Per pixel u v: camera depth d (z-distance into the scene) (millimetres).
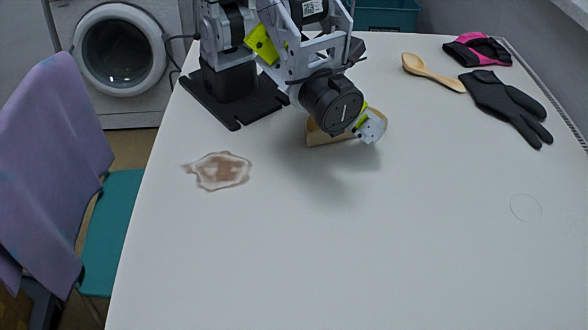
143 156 1694
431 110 703
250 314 421
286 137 645
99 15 1361
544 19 903
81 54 1476
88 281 739
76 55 1469
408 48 880
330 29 460
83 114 854
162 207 535
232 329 406
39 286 1059
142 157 1689
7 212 545
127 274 452
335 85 424
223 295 438
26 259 577
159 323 405
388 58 841
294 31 395
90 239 823
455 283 444
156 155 614
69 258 696
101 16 1364
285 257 480
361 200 547
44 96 702
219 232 506
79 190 831
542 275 439
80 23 1377
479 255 472
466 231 502
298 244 494
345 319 417
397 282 450
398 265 468
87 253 793
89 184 867
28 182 623
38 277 603
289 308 428
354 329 407
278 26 418
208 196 552
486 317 405
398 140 641
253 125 668
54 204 707
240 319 416
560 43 845
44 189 676
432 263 468
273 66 475
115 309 413
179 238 497
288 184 570
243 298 436
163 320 409
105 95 1675
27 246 587
